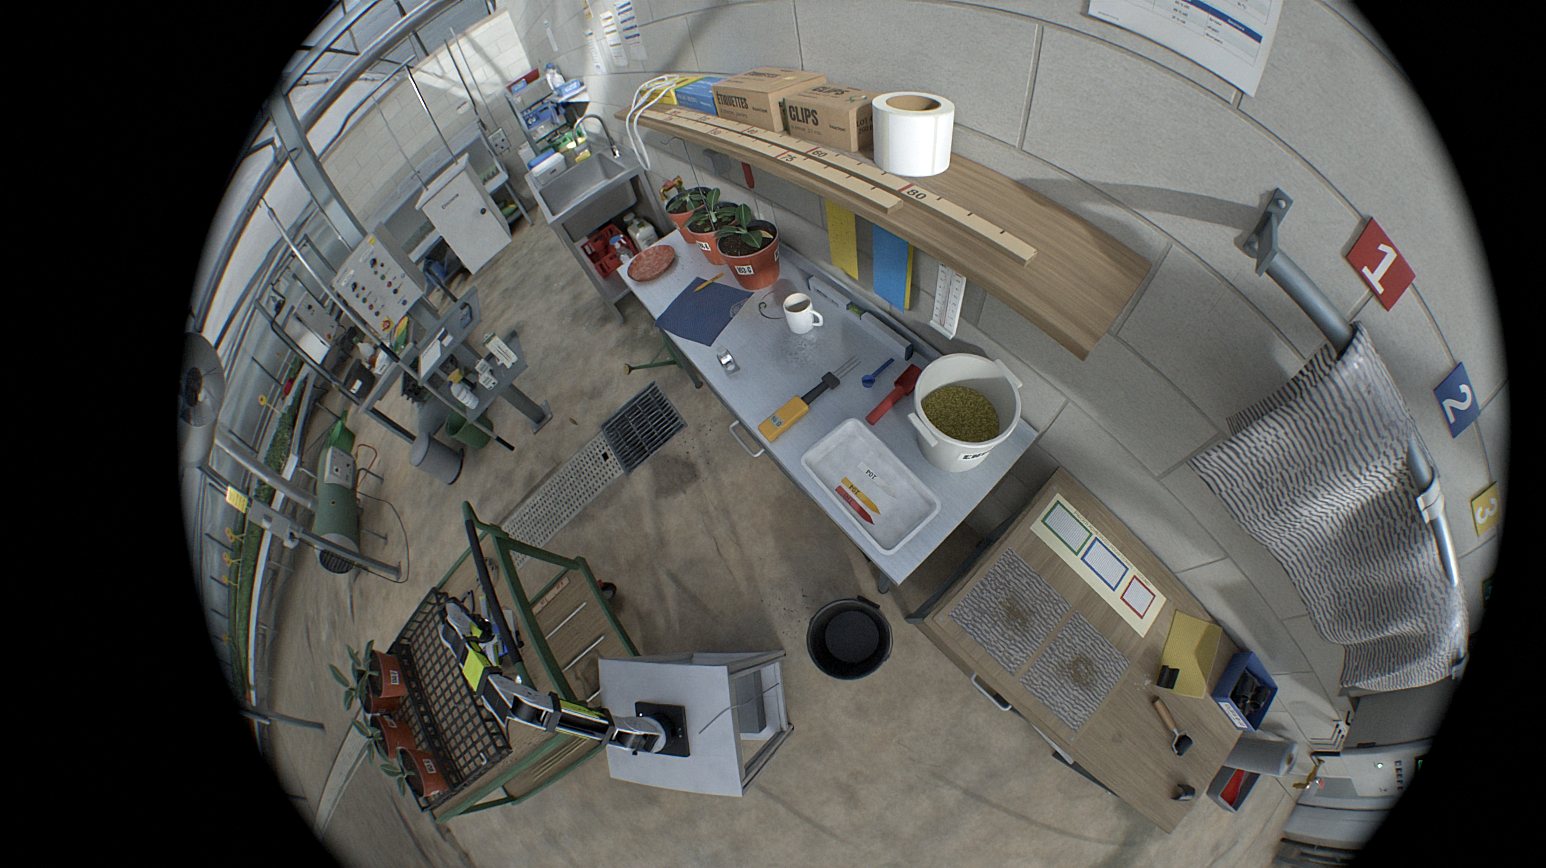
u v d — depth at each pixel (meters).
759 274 1.160
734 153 0.621
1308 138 0.132
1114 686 0.646
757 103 0.597
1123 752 0.575
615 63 1.123
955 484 0.903
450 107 1.923
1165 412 0.561
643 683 0.845
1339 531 0.240
